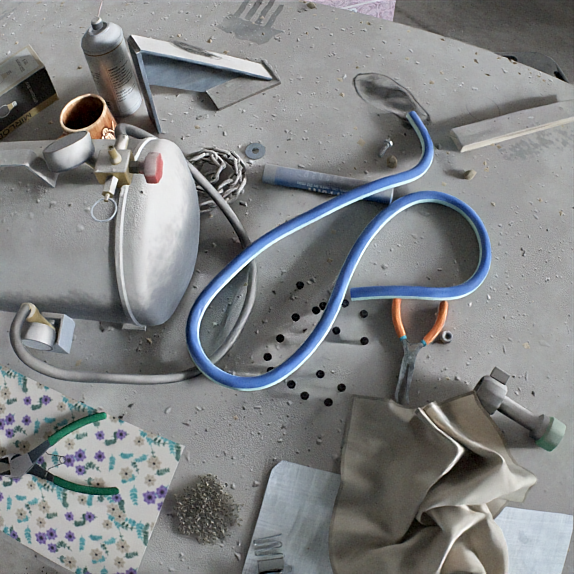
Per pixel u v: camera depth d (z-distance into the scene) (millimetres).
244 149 848
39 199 554
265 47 940
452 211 806
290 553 619
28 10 1021
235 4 992
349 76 911
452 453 626
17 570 1348
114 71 781
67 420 680
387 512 635
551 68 1841
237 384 675
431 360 718
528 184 829
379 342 728
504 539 602
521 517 629
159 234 570
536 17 2283
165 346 725
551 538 614
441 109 885
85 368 712
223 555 620
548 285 760
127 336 730
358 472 655
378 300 751
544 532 618
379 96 893
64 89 909
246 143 853
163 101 890
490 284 760
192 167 732
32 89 838
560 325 736
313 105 884
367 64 924
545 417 651
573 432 674
